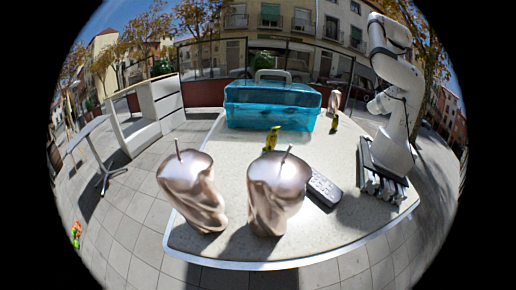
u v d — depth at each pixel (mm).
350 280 376
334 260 553
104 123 2384
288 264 140
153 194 921
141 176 1059
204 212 134
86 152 1116
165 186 101
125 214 654
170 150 1472
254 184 111
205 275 485
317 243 158
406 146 185
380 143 240
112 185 837
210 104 2460
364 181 240
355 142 416
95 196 599
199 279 451
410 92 135
